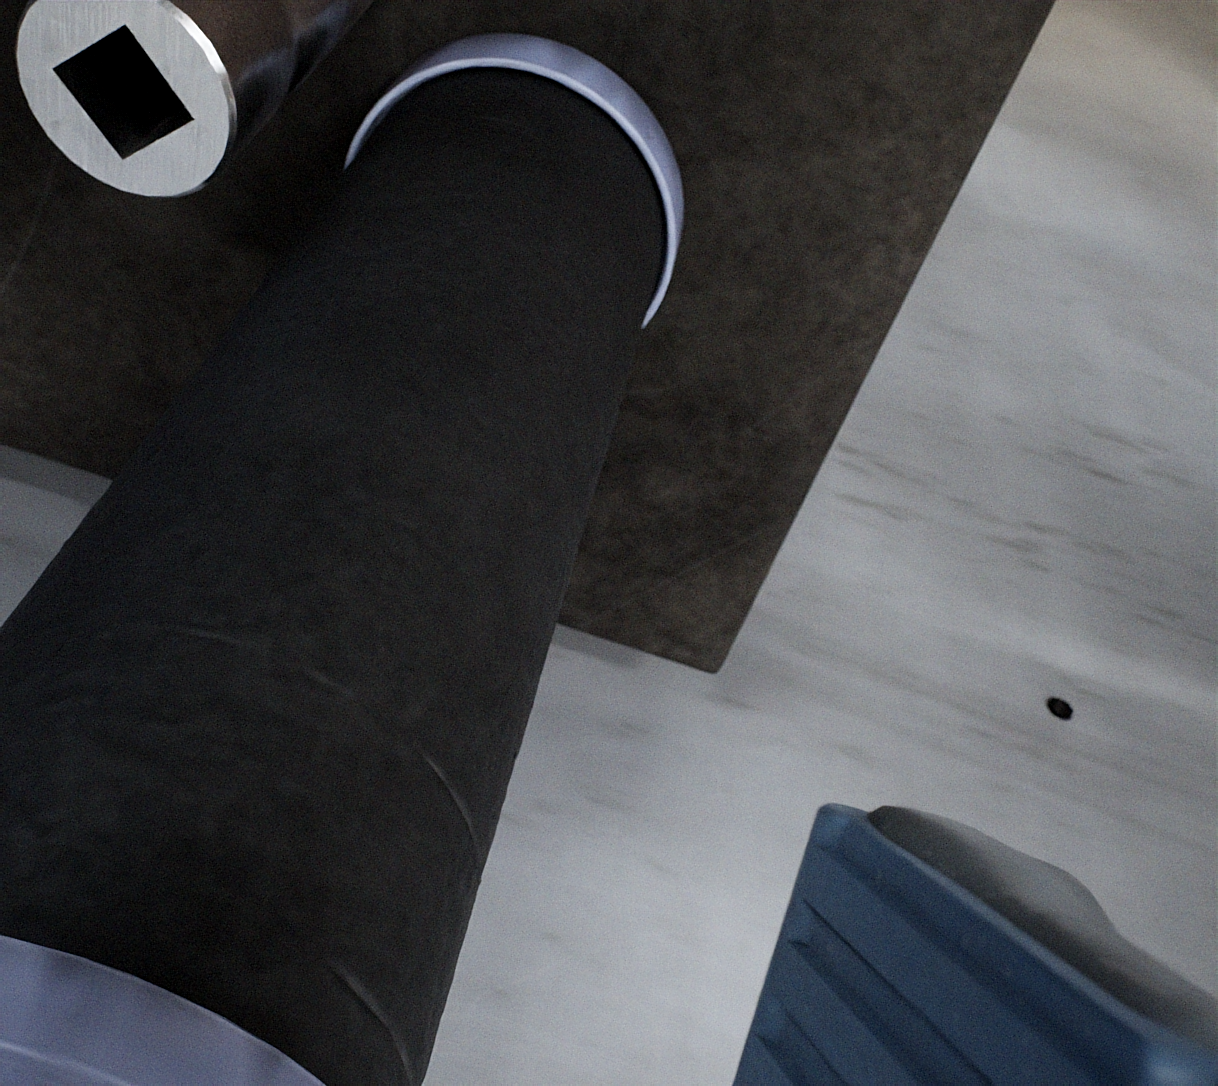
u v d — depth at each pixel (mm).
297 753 119
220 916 106
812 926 69
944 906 59
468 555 148
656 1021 280
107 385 304
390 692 130
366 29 242
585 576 315
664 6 231
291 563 134
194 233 275
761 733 347
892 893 63
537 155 211
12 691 121
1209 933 339
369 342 164
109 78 185
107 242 280
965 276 567
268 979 106
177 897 105
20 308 295
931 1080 56
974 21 224
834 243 252
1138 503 474
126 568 132
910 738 360
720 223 253
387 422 154
